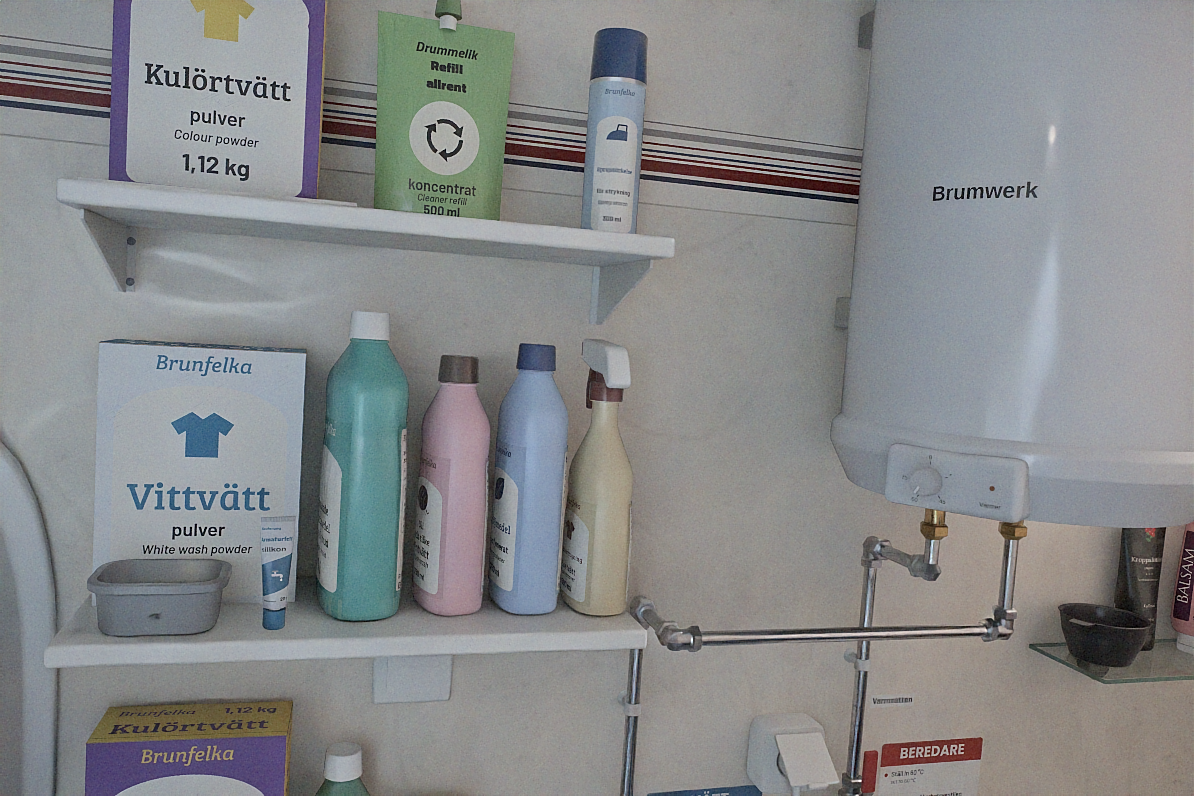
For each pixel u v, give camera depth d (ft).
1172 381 2.632
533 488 2.862
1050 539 4.034
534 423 2.847
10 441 2.914
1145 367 2.607
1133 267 2.581
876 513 3.787
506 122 3.057
